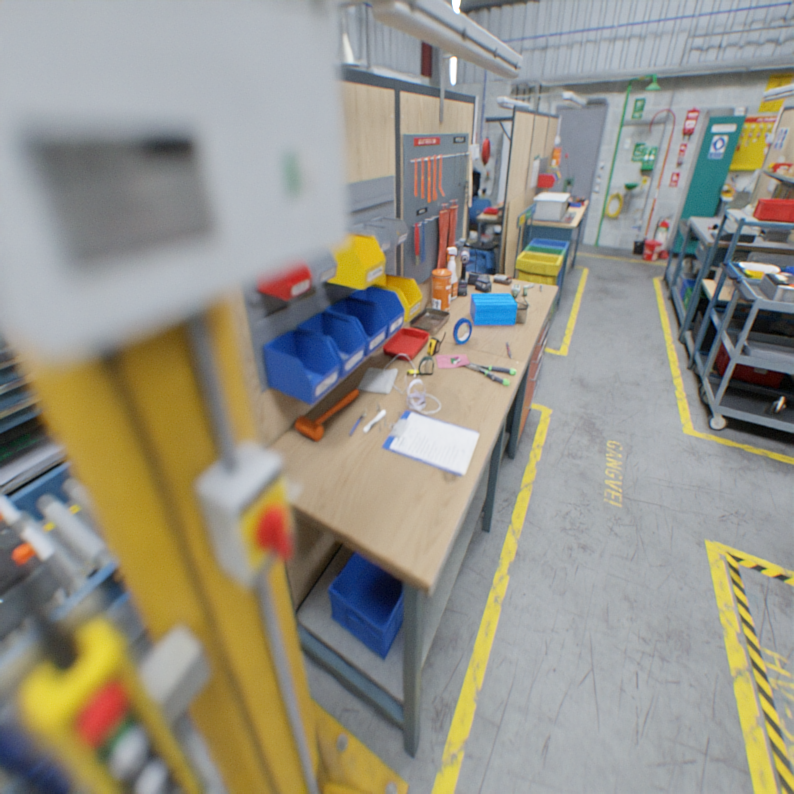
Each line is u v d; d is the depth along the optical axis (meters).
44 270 0.207
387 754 1.433
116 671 0.368
